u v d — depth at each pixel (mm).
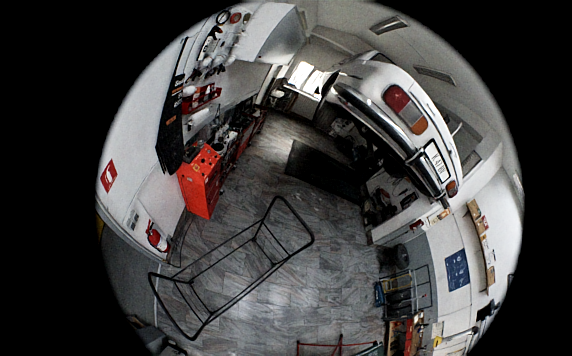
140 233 525
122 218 269
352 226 3367
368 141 869
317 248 2564
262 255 2007
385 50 1712
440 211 2050
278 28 489
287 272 2057
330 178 3730
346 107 627
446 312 1265
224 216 1984
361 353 969
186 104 575
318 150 4486
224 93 1218
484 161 851
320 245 2631
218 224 1869
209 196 1494
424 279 2257
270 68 2043
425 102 450
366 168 3679
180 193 1284
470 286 1012
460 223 1814
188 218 1609
